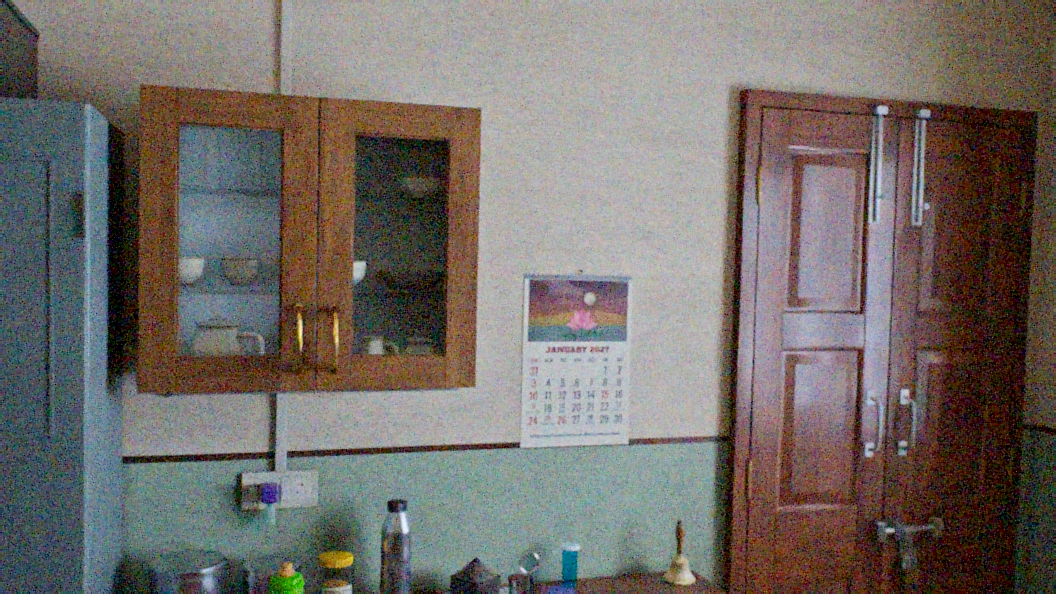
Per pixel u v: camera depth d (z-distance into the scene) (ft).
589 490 8.177
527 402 7.970
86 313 5.460
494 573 7.570
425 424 7.736
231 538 7.342
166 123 6.168
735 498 8.449
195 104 6.213
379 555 7.681
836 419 8.720
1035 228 9.401
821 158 8.558
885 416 8.860
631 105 8.109
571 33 7.923
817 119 8.494
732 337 8.488
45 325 5.372
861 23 8.715
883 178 8.722
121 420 6.966
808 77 8.586
